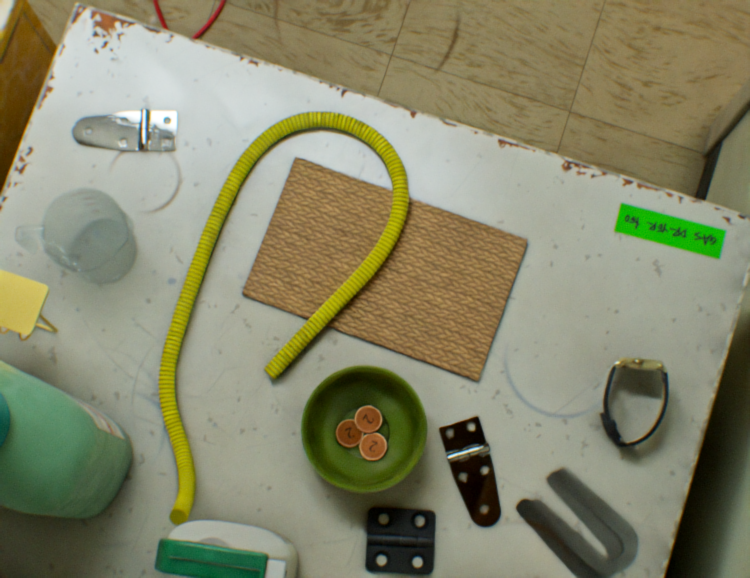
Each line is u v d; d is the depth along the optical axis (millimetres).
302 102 1314
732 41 2291
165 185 1299
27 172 1301
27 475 1045
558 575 1236
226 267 1285
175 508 1161
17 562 1235
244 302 1279
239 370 1268
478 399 1264
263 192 1298
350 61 2282
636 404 1264
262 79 1318
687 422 1261
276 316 1277
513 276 1280
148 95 1315
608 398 1264
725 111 2150
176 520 1161
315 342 1273
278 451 1254
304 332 1255
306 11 2297
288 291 1276
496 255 1283
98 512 1226
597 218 1295
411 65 2281
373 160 1304
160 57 1322
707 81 2278
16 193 1297
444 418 1260
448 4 2300
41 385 1080
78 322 1275
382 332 1270
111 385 1265
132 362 1268
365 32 2291
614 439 1234
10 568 1234
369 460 1244
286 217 1289
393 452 1242
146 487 1248
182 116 1311
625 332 1276
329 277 1279
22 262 1285
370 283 1278
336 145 1307
